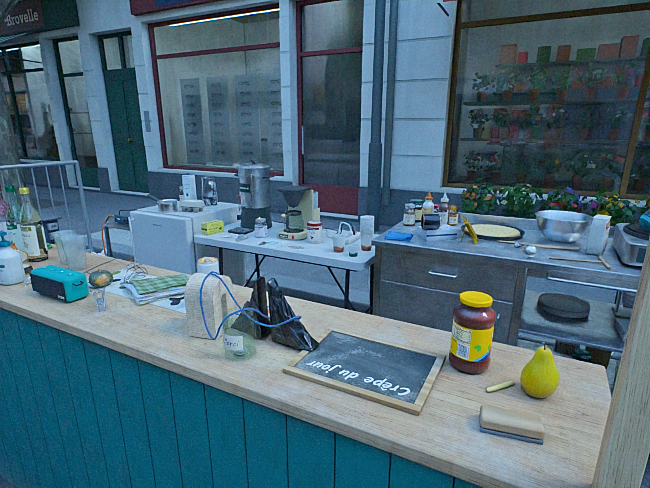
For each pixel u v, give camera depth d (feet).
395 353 3.137
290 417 2.706
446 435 2.339
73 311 3.892
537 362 2.611
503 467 2.120
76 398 4.026
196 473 3.382
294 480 2.843
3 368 4.660
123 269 5.020
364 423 2.432
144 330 3.533
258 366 3.006
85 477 4.377
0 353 4.595
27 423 4.733
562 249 6.326
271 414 2.784
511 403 2.609
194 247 9.239
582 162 15.601
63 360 3.955
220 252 9.090
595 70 15.580
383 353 3.137
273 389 2.744
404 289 6.865
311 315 3.816
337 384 2.738
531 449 2.238
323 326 3.607
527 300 7.275
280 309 3.207
